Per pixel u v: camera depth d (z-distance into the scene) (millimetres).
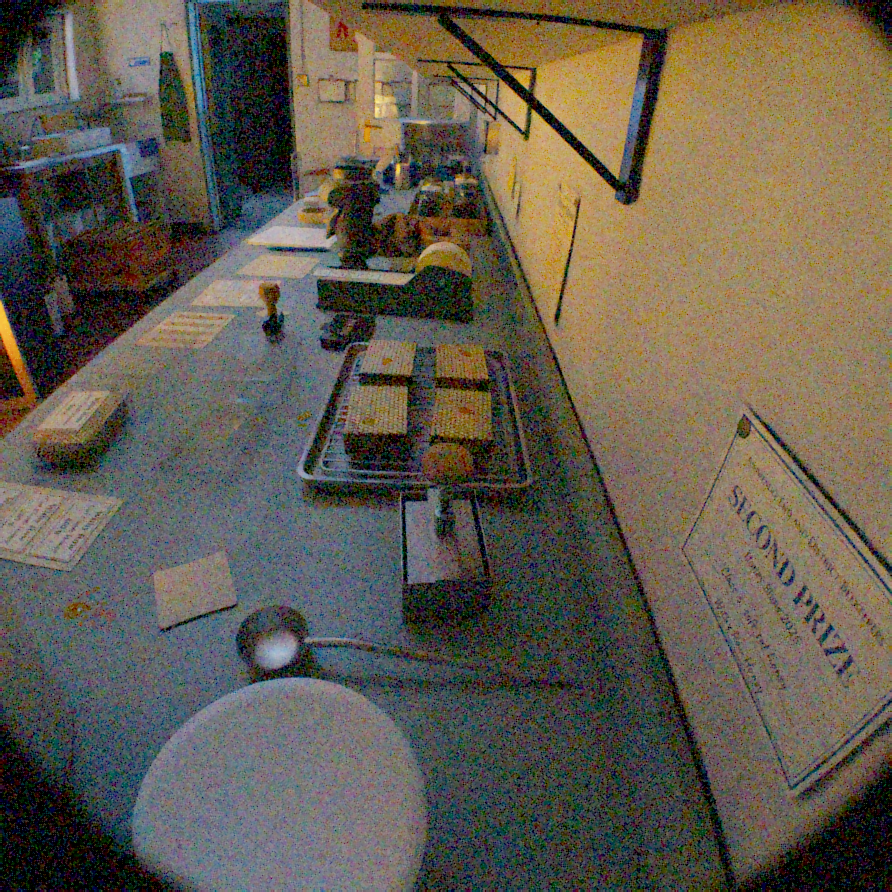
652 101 328
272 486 455
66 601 332
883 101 136
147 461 470
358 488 447
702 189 262
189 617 332
